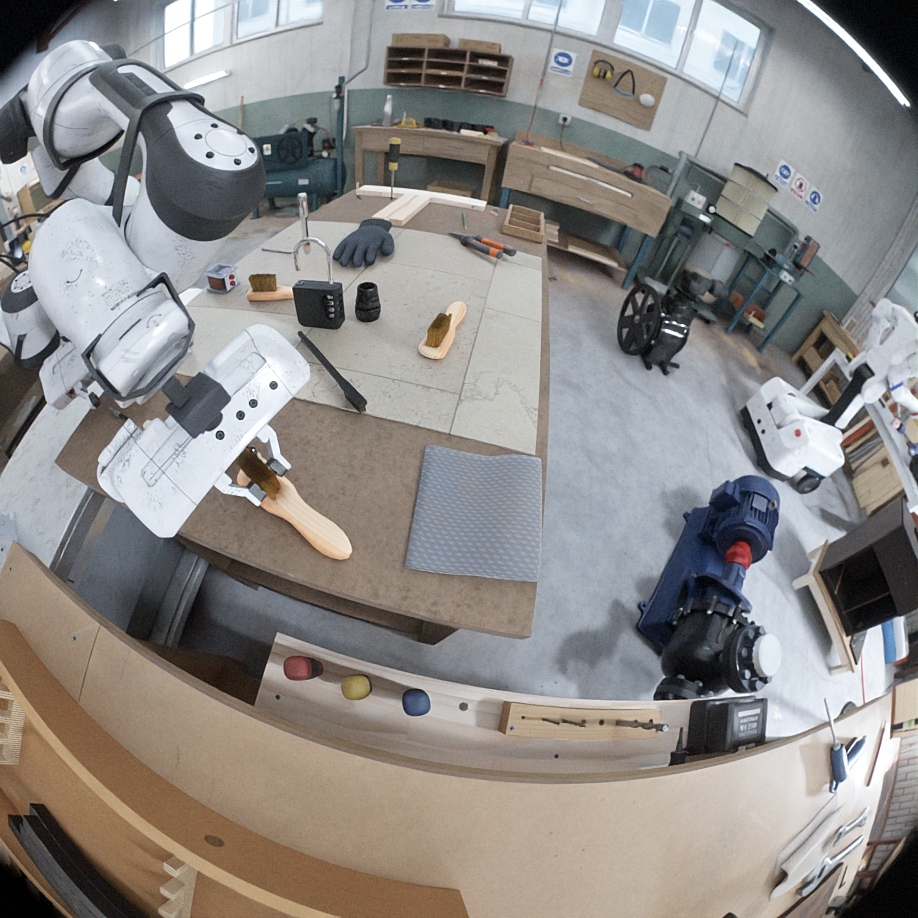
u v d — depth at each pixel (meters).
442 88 1.682
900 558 0.554
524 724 0.368
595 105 1.578
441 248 0.661
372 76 1.633
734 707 0.332
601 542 1.138
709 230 1.864
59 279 0.115
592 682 0.874
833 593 0.897
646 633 0.953
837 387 2.035
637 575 1.083
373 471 0.349
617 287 2.359
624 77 1.288
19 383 0.846
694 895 0.107
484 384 0.435
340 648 0.857
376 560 0.300
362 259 0.567
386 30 1.243
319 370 0.414
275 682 0.384
